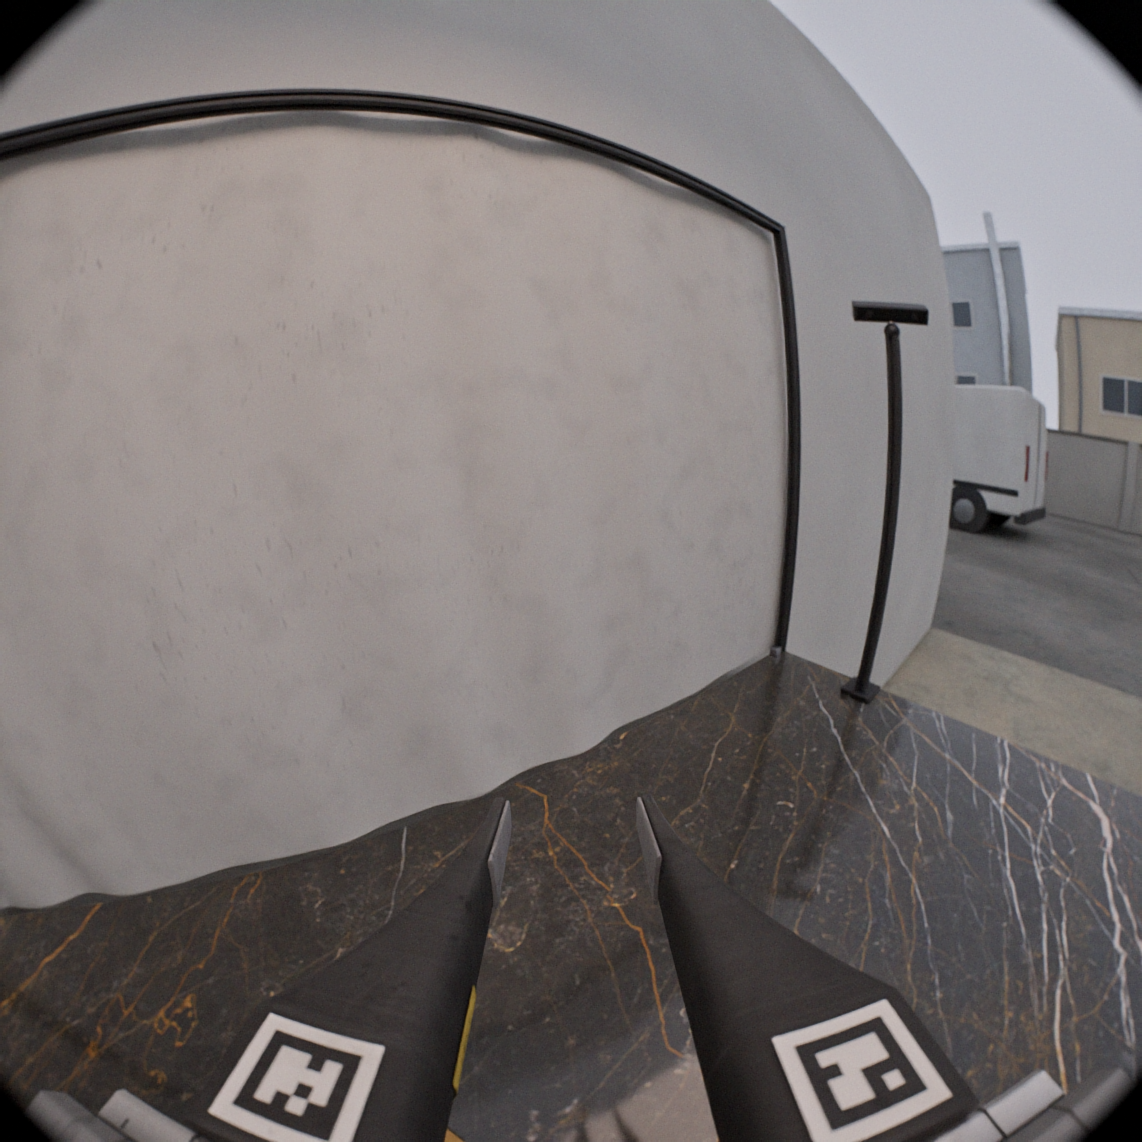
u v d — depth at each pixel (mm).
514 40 336
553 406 491
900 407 524
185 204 218
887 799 446
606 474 552
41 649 234
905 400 1288
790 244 748
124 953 219
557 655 570
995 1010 148
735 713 689
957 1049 136
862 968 252
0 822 190
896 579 1554
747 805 495
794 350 668
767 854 416
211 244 251
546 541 523
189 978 229
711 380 620
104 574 268
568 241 440
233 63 182
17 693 216
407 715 483
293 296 312
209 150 204
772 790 511
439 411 429
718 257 565
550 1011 272
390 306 367
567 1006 276
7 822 198
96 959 193
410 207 342
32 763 224
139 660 302
